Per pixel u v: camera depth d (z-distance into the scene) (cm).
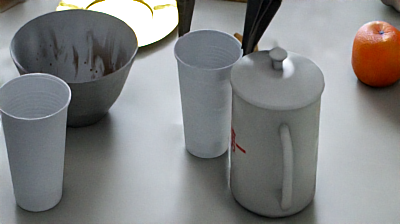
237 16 139.9
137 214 109.8
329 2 143.8
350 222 110.5
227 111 115.6
